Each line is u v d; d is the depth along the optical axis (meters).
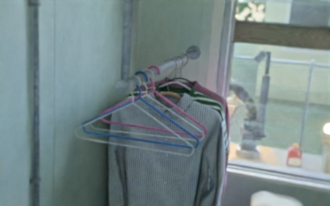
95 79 1.723
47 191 1.466
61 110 1.486
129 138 1.393
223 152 1.670
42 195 1.437
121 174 1.828
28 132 1.306
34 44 1.256
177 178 1.781
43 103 1.367
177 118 1.695
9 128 1.211
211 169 1.697
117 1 1.838
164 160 1.787
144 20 2.106
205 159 1.704
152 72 1.396
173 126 1.708
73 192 1.663
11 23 1.160
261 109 2.659
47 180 1.456
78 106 1.608
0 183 1.205
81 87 1.611
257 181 2.113
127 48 1.180
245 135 2.707
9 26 1.153
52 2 1.343
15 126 1.237
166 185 1.794
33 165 1.358
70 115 1.555
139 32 2.125
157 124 1.734
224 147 1.671
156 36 2.105
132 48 2.091
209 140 1.688
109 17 1.778
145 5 2.089
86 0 1.561
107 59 1.813
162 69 1.526
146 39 2.123
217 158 1.709
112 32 1.828
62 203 1.586
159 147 1.779
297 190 2.066
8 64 1.169
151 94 1.711
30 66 1.271
